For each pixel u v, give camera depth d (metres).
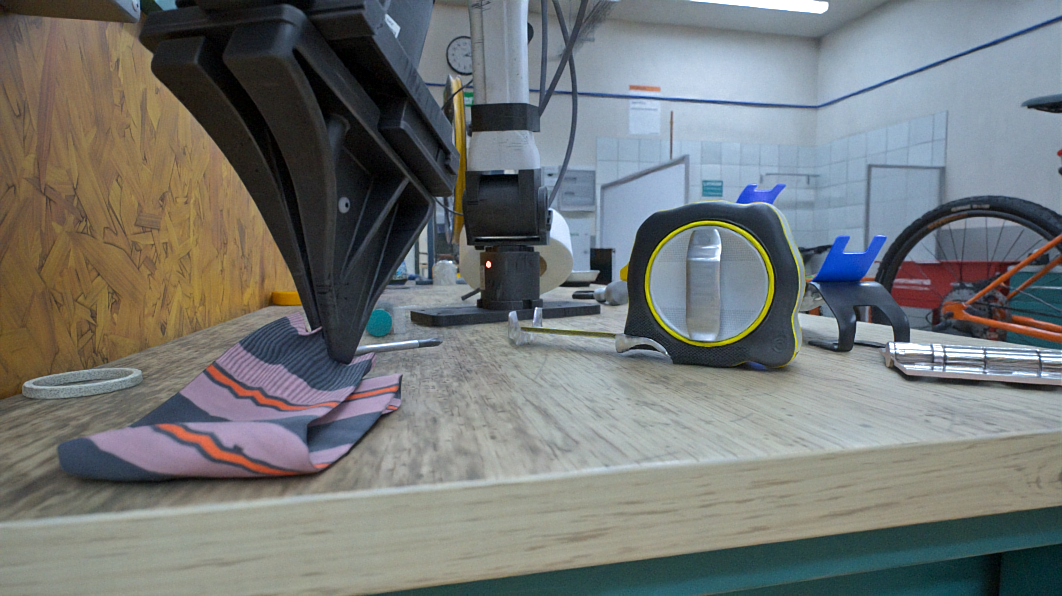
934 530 0.232
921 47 4.108
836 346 0.366
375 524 0.148
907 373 0.270
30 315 0.271
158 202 0.413
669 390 0.255
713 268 0.294
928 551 0.233
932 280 3.432
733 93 4.972
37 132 0.279
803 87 5.115
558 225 0.724
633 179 3.896
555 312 0.563
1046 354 0.274
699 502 0.168
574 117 0.607
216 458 0.147
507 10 0.478
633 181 3.897
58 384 0.274
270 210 0.198
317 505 0.145
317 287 0.205
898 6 4.291
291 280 0.876
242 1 0.163
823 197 5.095
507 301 0.540
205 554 0.140
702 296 0.298
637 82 4.776
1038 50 3.351
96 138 0.332
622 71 4.741
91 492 0.147
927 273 3.465
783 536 0.176
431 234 1.321
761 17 4.670
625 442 0.184
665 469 0.165
